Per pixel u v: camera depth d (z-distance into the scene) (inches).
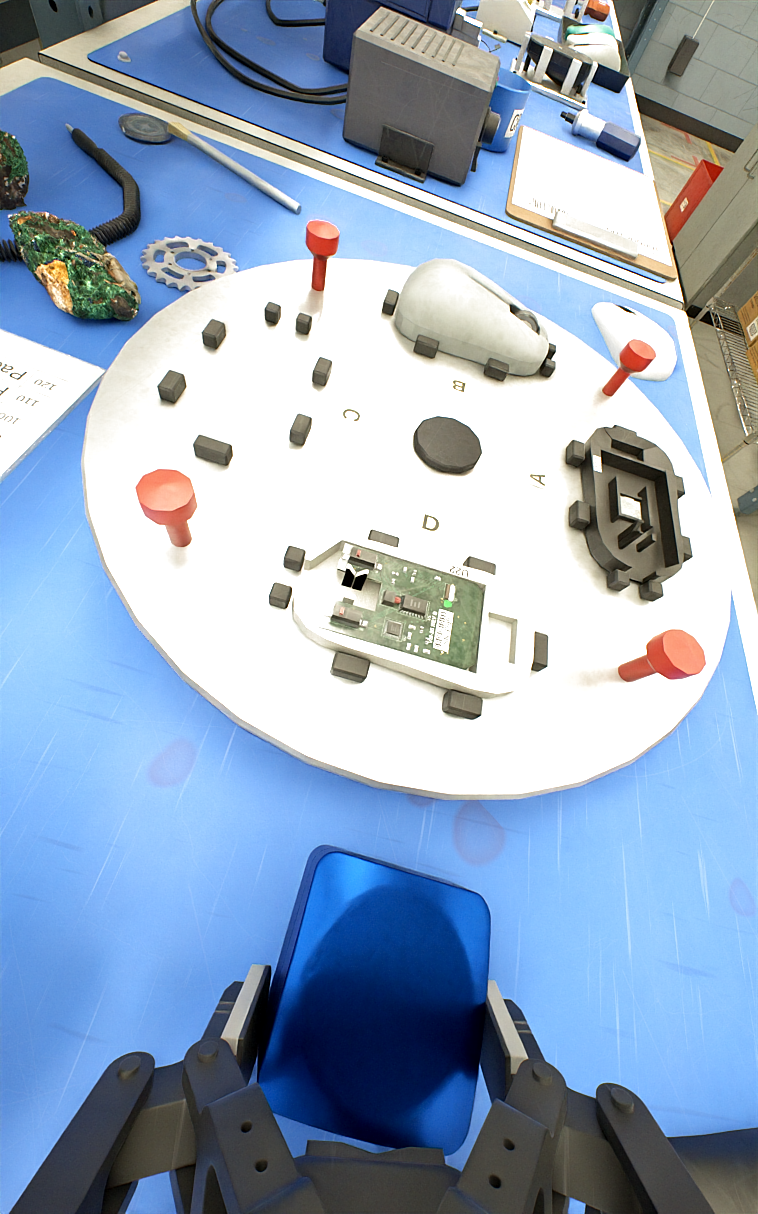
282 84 21.06
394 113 18.52
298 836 7.45
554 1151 3.97
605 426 11.59
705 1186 6.17
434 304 11.35
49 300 11.71
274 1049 5.13
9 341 10.74
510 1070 4.85
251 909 6.88
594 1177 4.13
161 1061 5.94
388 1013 5.42
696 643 7.70
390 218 17.69
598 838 8.51
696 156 156.76
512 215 20.04
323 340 11.44
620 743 8.12
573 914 7.82
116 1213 3.83
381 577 8.08
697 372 17.63
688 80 157.80
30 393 10.20
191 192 15.46
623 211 23.12
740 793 9.60
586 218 21.64
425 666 7.44
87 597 8.47
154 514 6.71
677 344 18.15
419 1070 5.25
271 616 7.77
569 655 8.74
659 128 162.85
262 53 22.53
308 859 7.14
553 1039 6.96
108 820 6.99
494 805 8.37
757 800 9.61
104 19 31.48
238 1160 3.43
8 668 7.64
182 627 7.34
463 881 7.68
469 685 7.46
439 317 11.51
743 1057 7.41
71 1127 3.79
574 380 13.11
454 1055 5.38
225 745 7.84
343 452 9.86
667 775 9.42
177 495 6.76
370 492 9.51
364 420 10.45
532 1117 4.14
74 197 13.91
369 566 8.01
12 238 12.47
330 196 17.44
